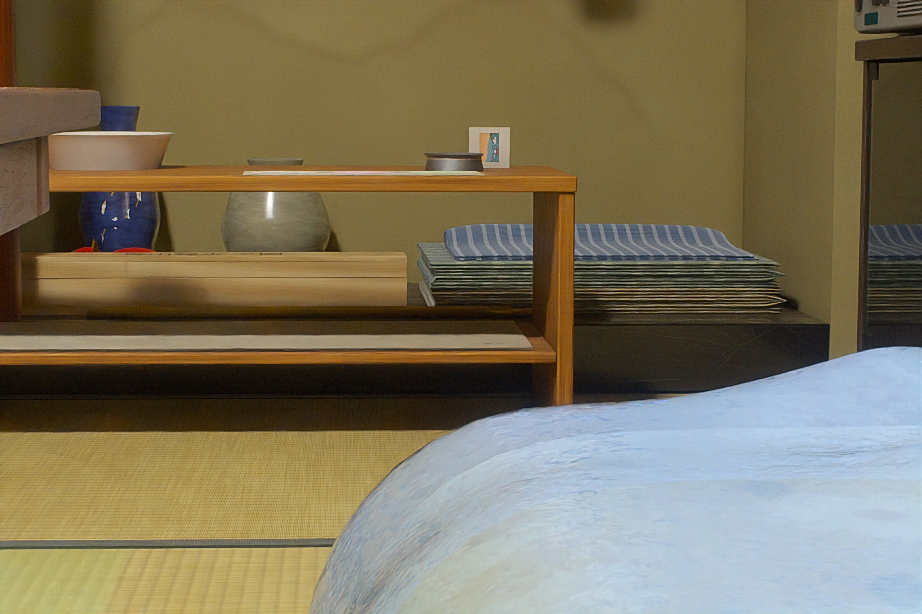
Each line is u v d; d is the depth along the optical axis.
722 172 3.319
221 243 3.284
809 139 2.849
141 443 2.320
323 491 2.047
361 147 3.281
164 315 2.773
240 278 2.828
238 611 1.574
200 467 2.174
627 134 3.303
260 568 1.716
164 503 1.984
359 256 2.838
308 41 3.258
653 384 2.725
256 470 2.159
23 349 2.329
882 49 2.461
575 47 3.284
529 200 3.306
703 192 3.321
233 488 2.060
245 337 2.445
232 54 3.253
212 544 1.804
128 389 2.685
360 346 2.363
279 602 1.602
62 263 2.807
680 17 3.288
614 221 3.317
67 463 2.193
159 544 1.803
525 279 2.843
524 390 2.716
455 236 3.085
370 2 3.257
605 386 2.721
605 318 2.784
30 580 1.669
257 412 2.547
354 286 2.841
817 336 2.731
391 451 2.276
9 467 2.168
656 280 2.855
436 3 3.263
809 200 2.851
